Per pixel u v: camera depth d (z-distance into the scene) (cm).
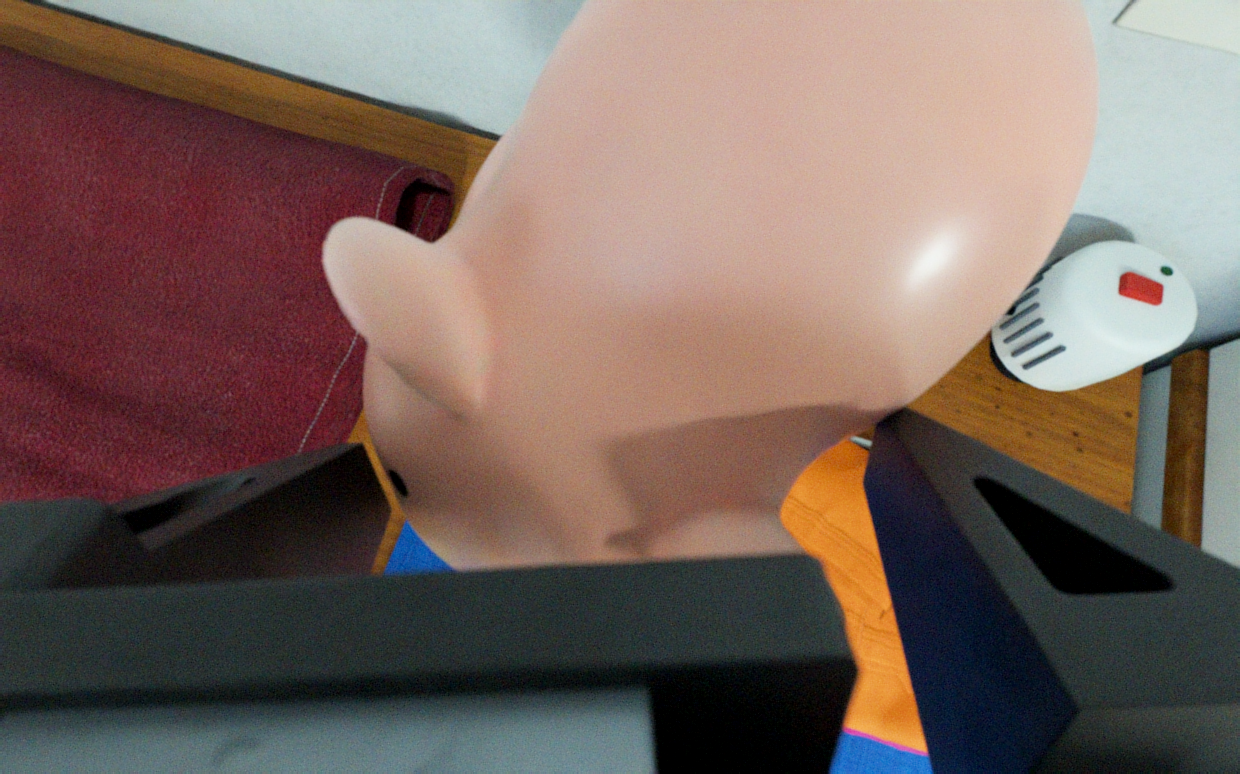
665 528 8.0
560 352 7.6
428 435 8.0
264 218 41.4
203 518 6.1
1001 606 6.1
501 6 38.7
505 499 8.0
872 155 6.4
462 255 8.2
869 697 34.1
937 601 7.5
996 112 6.5
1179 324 32.2
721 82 6.5
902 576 8.5
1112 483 39.2
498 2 38.5
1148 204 35.1
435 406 7.9
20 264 44.0
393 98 51.8
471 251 8.2
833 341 7.2
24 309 43.1
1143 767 5.8
